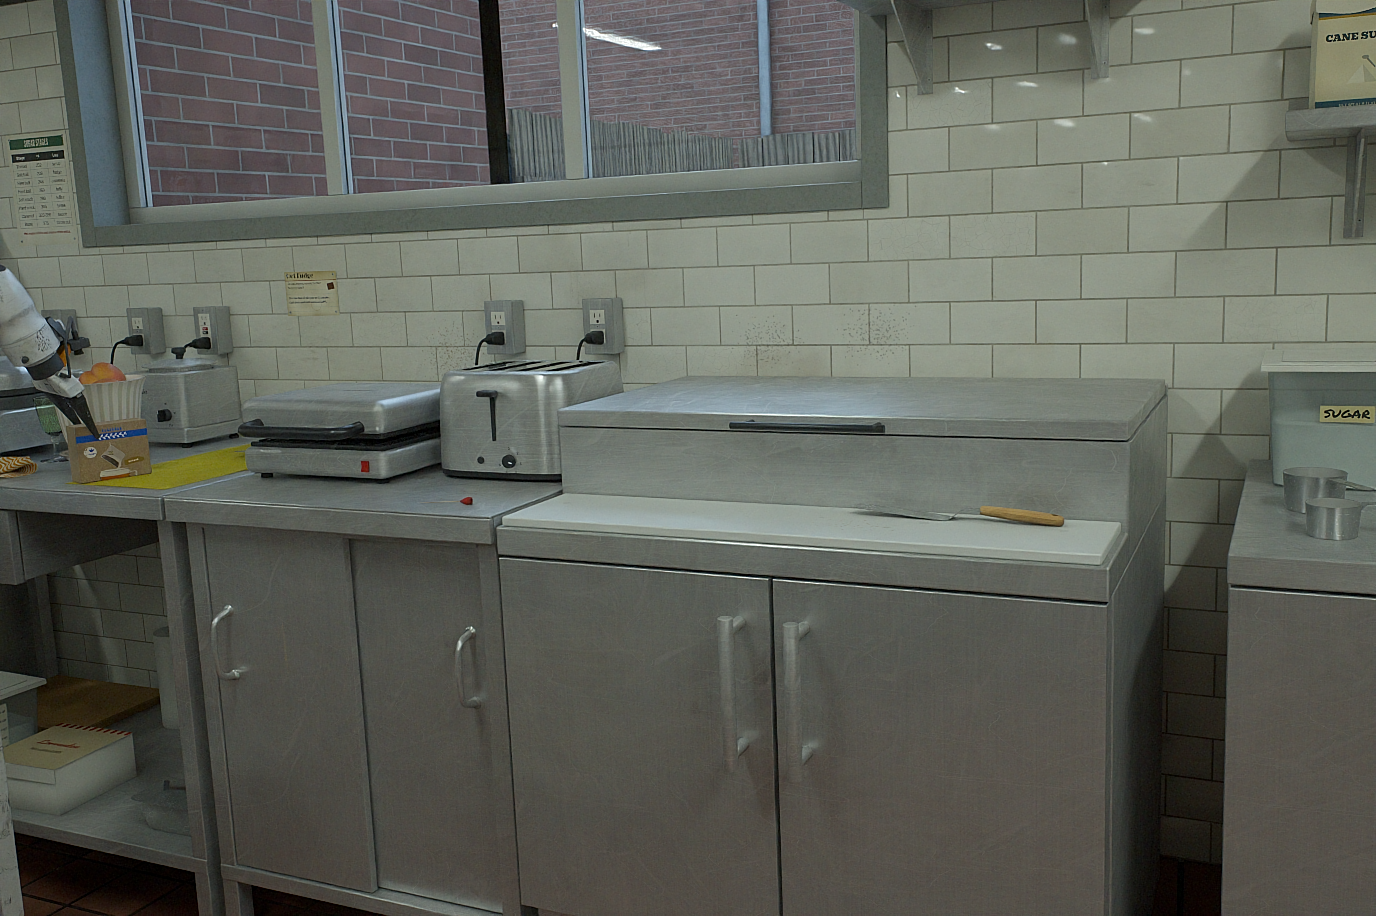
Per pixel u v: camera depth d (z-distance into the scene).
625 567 1.892
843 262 2.444
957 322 2.369
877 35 2.339
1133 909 1.969
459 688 2.077
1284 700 1.581
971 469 1.850
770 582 1.805
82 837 2.560
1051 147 2.250
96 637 3.509
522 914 2.129
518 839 2.058
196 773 2.396
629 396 2.262
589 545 1.911
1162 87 2.160
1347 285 2.092
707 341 2.590
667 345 2.631
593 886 2.010
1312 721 1.571
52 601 3.561
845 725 1.781
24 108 3.296
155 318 3.190
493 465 2.272
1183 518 2.257
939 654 1.705
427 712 2.170
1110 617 1.636
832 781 1.803
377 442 2.317
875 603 1.732
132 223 3.346
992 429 1.823
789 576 1.780
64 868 2.855
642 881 1.969
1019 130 2.268
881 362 2.443
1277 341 2.149
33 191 3.329
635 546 1.877
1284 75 2.082
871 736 1.767
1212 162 2.146
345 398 2.325
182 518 2.259
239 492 2.275
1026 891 1.708
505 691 2.062
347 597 2.176
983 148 2.299
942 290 2.372
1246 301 2.158
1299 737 1.581
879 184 2.382
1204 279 2.180
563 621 1.953
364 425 2.273
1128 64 2.177
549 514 1.976
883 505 1.915
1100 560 1.600
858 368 2.465
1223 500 2.225
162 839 2.517
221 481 2.406
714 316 2.575
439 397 2.409
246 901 2.421
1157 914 2.386
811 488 1.960
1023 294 2.311
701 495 2.042
